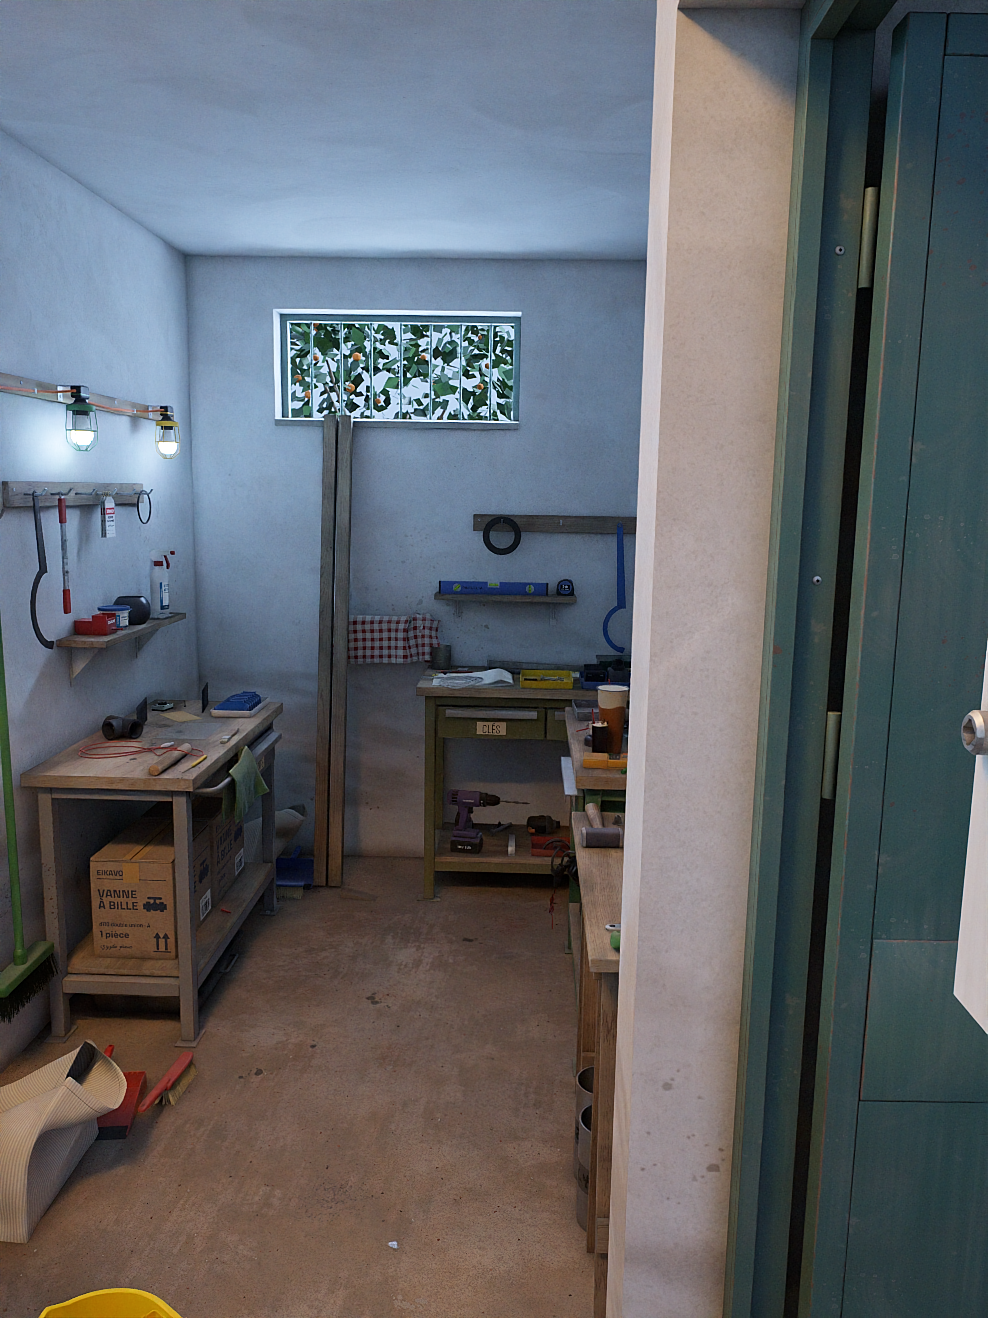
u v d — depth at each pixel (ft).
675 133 3.523
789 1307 4.430
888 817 3.615
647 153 8.843
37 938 9.507
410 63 7.059
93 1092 7.626
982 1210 3.866
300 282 13.116
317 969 10.932
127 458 11.368
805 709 3.719
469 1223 7.188
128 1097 8.573
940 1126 3.812
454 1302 6.487
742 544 3.743
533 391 13.242
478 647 13.812
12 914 8.652
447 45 6.763
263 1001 10.233
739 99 3.499
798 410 3.504
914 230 3.290
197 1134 8.119
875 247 3.443
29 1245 6.907
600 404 13.242
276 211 10.921
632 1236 4.216
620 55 6.870
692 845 3.935
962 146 3.253
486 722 12.367
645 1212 4.196
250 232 11.845
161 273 12.273
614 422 13.273
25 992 8.690
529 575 13.631
